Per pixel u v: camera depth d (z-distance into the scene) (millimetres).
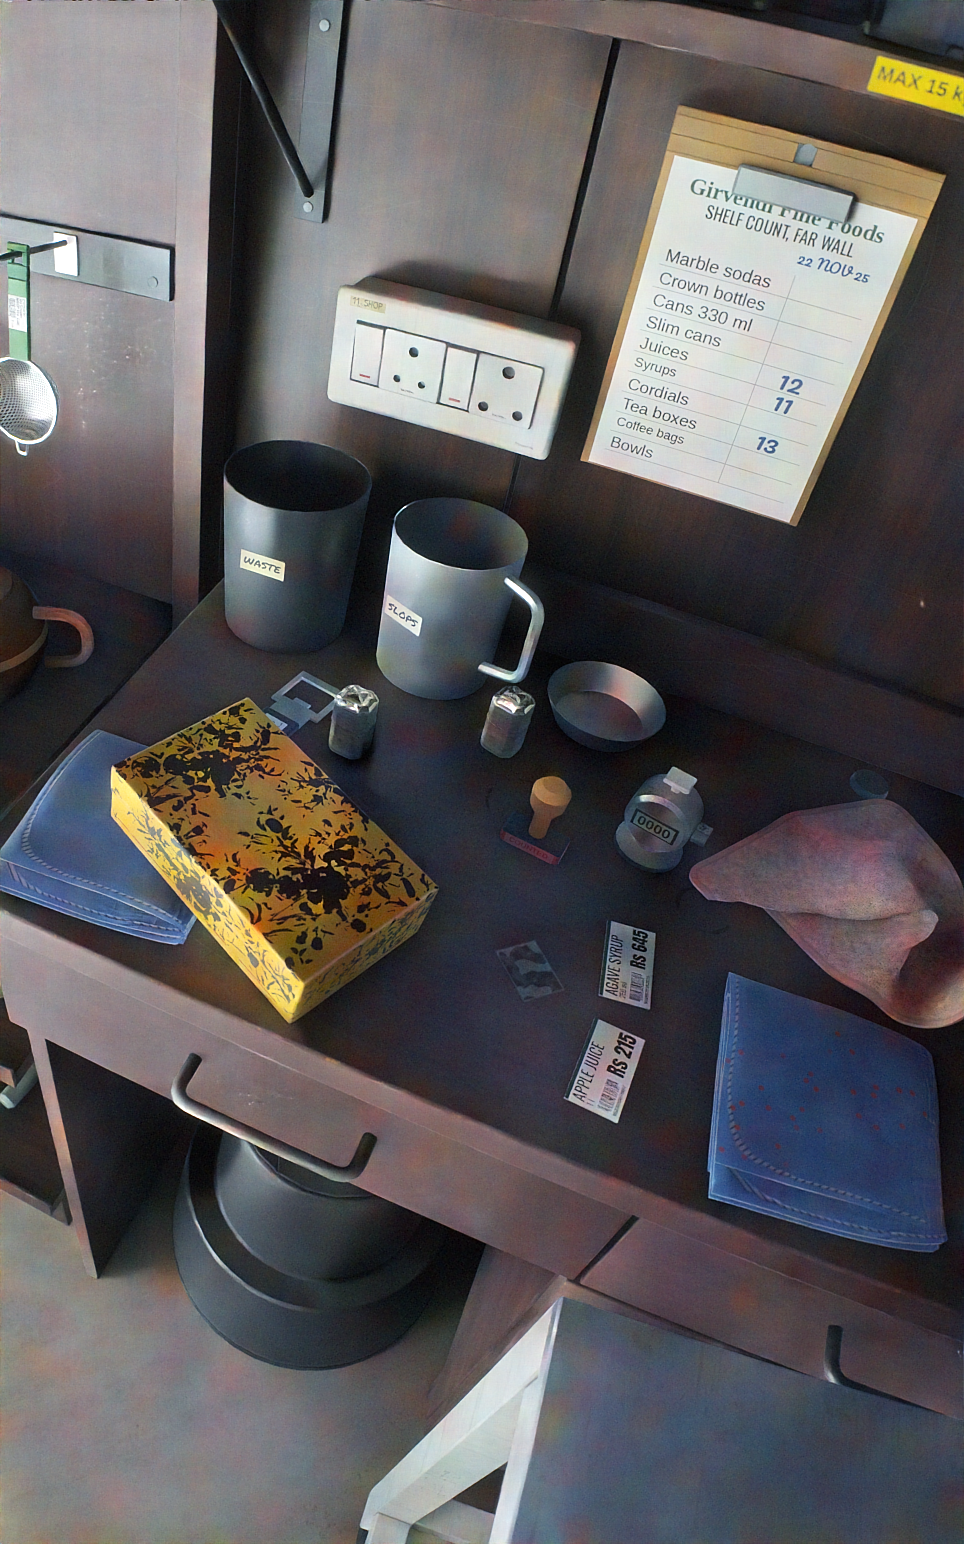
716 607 772
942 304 576
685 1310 636
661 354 649
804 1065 560
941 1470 461
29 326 757
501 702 722
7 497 986
